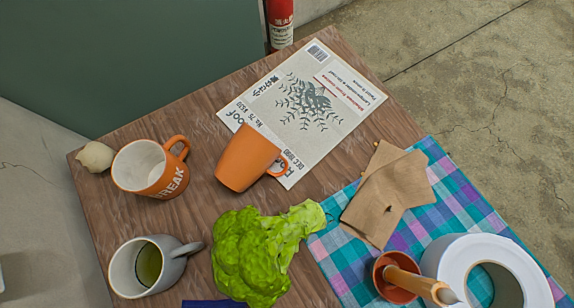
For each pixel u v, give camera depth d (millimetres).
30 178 375
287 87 488
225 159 373
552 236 1078
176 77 568
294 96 481
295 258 390
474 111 1281
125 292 303
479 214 409
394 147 447
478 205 414
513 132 1241
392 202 403
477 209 412
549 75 1351
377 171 424
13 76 391
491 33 1449
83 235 413
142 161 403
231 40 563
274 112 470
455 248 342
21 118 423
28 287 293
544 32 1450
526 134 1237
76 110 501
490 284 375
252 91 485
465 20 1483
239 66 650
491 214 409
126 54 459
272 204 418
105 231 405
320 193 424
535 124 1255
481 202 416
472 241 345
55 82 433
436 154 444
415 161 402
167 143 369
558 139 1227
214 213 414
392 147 447
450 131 1245
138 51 467
